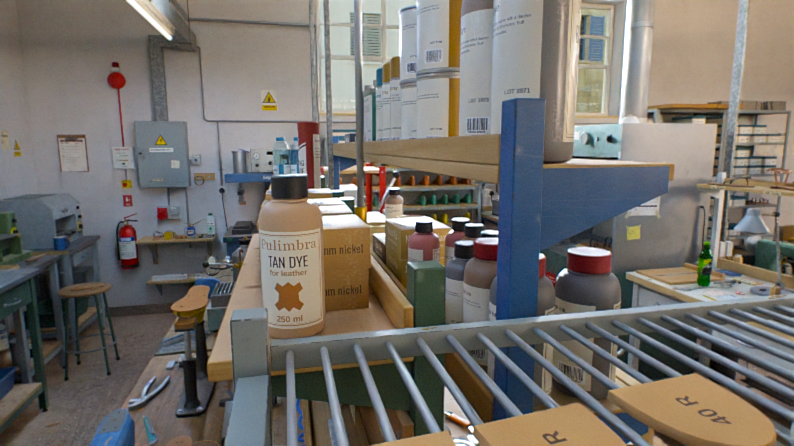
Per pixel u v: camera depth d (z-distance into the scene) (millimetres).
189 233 4655
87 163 4464
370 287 622
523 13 477
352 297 540
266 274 448
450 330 391
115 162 4481
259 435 277
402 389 468
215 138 4694
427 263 459
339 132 4744
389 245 1080
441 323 452
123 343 4081
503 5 492
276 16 4652
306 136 1182
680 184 2887
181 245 4771
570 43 483
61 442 2716
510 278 451
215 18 4537
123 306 4723
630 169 493
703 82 5823
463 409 284
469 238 847
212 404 1458
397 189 1576
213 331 2023
